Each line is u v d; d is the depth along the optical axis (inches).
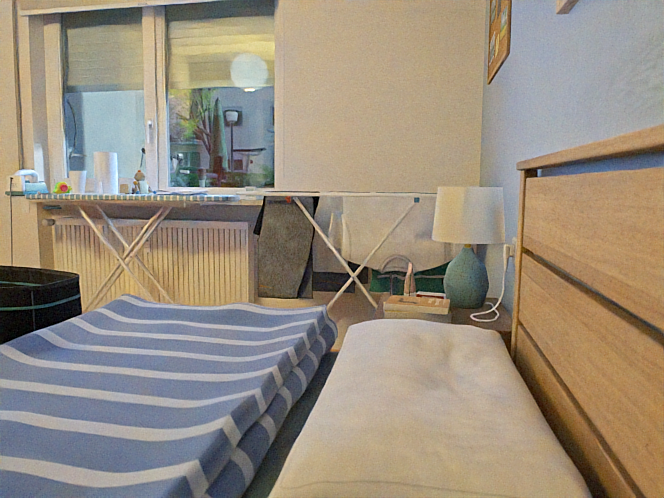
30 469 24.16
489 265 85.53
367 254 91.37
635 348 22.53
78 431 28.06
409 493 23.35
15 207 125.25
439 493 23.23
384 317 57.77
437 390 32.59
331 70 107.63
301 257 91.12
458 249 87.16
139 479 23.05
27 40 119.43
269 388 33.38
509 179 67.95
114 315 51.79
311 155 110.51
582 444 29.24
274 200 90.91
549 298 38.23
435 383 34.04
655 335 21.63
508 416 28.48
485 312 60.25
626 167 28.40
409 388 31.71
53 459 25.20
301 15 107.39
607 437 25.41
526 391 33.53
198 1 109.57
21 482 23.02
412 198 89.30
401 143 106.84
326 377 46.09
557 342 35.56
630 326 23.23
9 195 107.28
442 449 25.30
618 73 29.85
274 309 53.63
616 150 23.96
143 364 38.98
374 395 30.47
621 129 29.25
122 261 106.53
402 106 105.92
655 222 20.97
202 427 27.48
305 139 110.34
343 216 91.31
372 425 27.10
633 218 23.23
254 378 34.47
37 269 58.17
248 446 28.16
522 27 60.92
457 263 63.04
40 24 122.77
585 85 36.16
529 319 45.02
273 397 33.49
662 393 19.79
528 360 44.80
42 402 31.71
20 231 125.78
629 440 22.72
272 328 48.87
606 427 25.61
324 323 50.96
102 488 22.79
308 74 108.59
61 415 29.99
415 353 38.55
